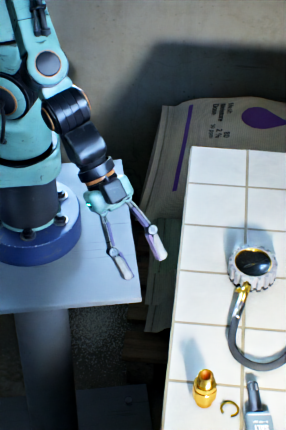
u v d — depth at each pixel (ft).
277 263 4.109
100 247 4.608
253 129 6.559
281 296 4.084
